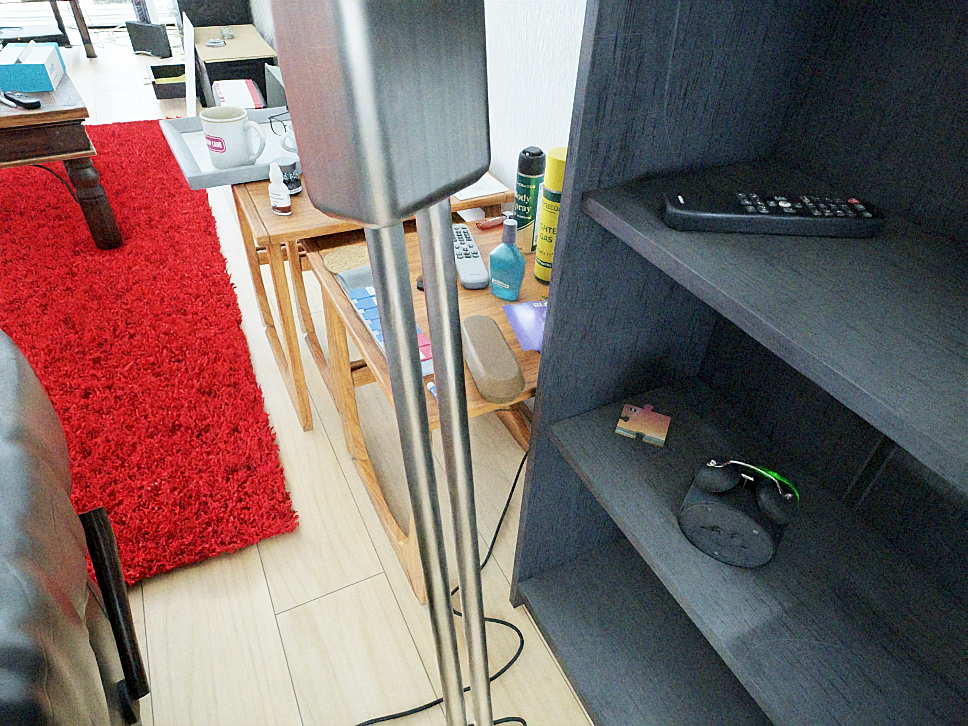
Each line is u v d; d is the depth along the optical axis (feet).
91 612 2.456
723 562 2.148
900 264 1.711
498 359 2.608
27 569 1.357
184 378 4.831
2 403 1.783
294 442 4.460
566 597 3.327
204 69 7.986
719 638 1.952
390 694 3.164
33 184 7.242
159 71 10.270
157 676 3.190
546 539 3.241
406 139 0.554
